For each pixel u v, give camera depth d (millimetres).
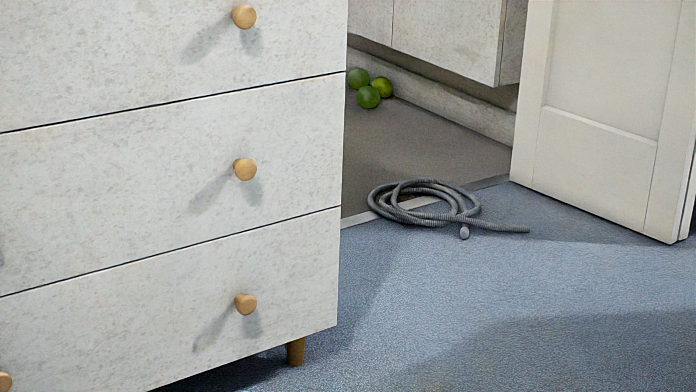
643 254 2203
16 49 1222
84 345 1429
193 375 1725
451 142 2783
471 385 1728
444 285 2044
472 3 2582
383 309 1949
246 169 1453
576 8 2269
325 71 1512
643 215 2263
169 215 1437
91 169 1338
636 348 1854
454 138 2812
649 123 2204
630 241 2259
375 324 1898
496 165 2642
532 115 2426
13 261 1318
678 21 2092
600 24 2233
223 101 1424
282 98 1483
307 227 1600
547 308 1975
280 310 1628
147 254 1438
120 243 1405
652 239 2272
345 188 2470
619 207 2306
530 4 2348
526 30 2376
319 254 1636
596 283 2075
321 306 1679
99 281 1406
